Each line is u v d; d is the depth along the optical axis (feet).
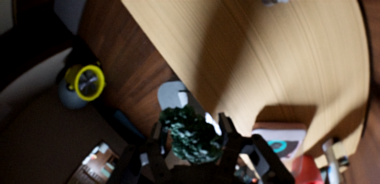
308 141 0.807
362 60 0.355
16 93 1.691
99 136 5.614
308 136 0.784
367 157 0.433
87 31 3.484
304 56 0.549
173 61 0.857
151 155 0.310
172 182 0.217
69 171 3.526
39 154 2.561
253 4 0.523
